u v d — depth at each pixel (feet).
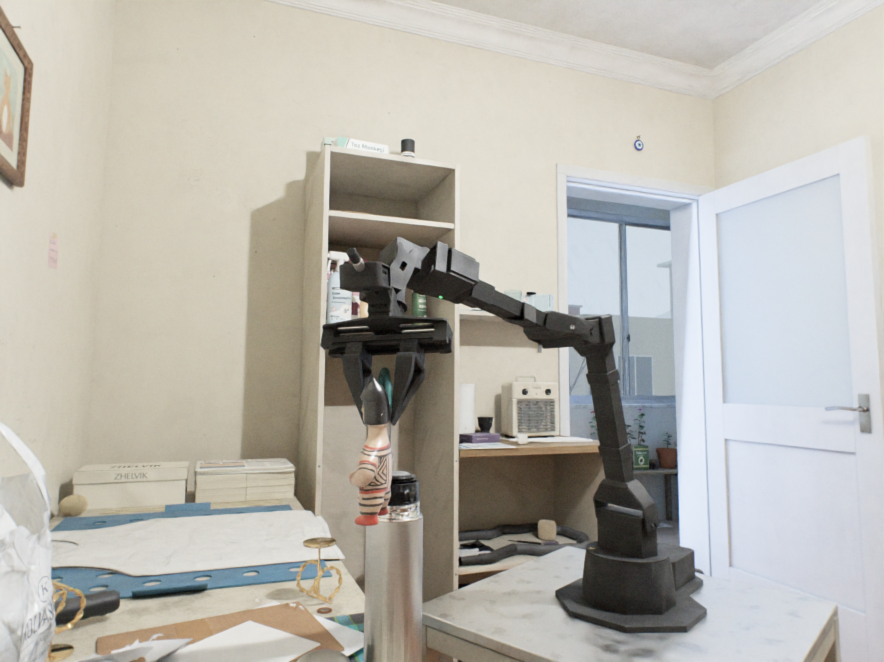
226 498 6.051
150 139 7.439
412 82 8.763
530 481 8.801
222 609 3.207
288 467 6.303
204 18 7.800
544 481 8.882
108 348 7.072
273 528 4.861
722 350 9.904
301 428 7.495
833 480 8.082
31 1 4.305
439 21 8.847
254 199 7.819
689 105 10.616
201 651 2.656
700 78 10.494
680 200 10.602
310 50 8.263
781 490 8.795
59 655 2.619
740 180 10.152
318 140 8.190
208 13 7.823
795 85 9.244
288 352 7.798
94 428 6.949
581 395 16.041
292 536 4.553
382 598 2.266
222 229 7.645
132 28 7.480
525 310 2.670
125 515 5.355
